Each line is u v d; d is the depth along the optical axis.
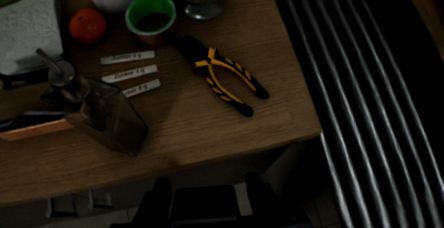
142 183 0.725
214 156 0.522
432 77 0.647
